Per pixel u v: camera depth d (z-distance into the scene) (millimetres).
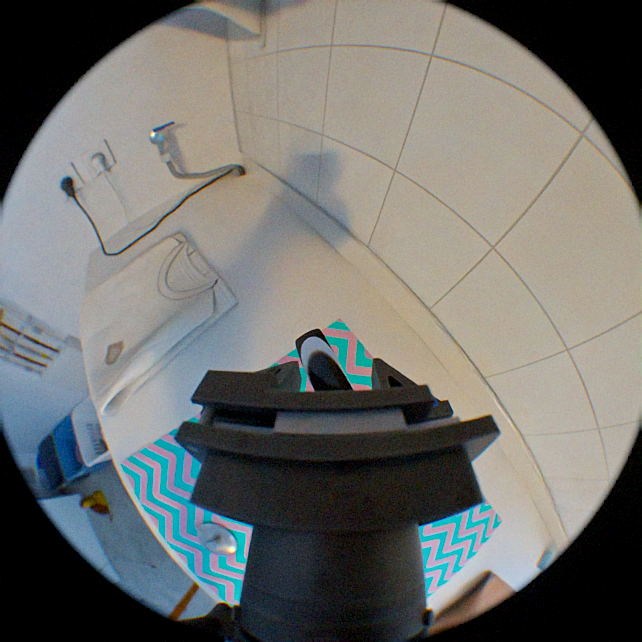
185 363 289
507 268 157
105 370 227
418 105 124
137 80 139
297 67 169
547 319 134
